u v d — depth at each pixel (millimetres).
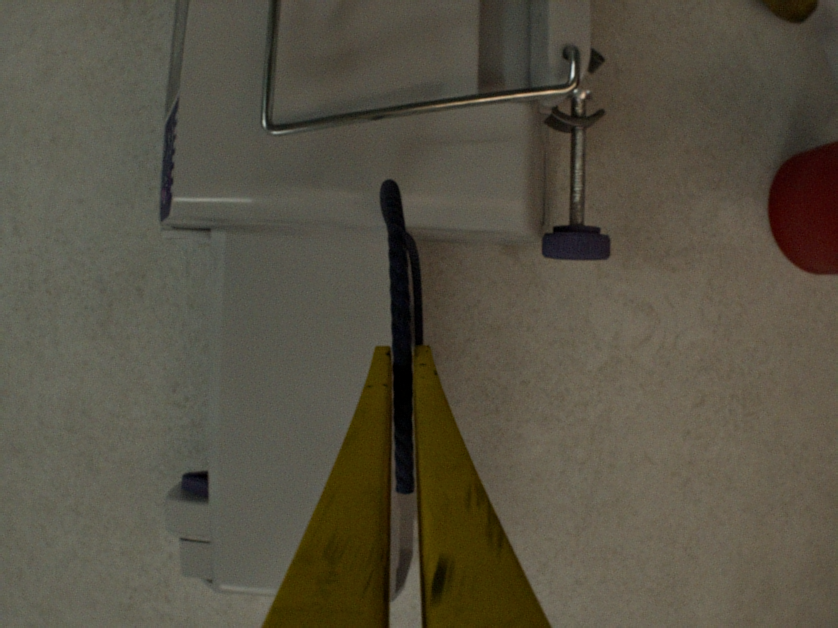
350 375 280
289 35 231
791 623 375
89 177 346
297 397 280
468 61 247
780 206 347
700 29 357
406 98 244
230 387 278
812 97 362
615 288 361
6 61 340
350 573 79
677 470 366
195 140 229
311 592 76
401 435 147
